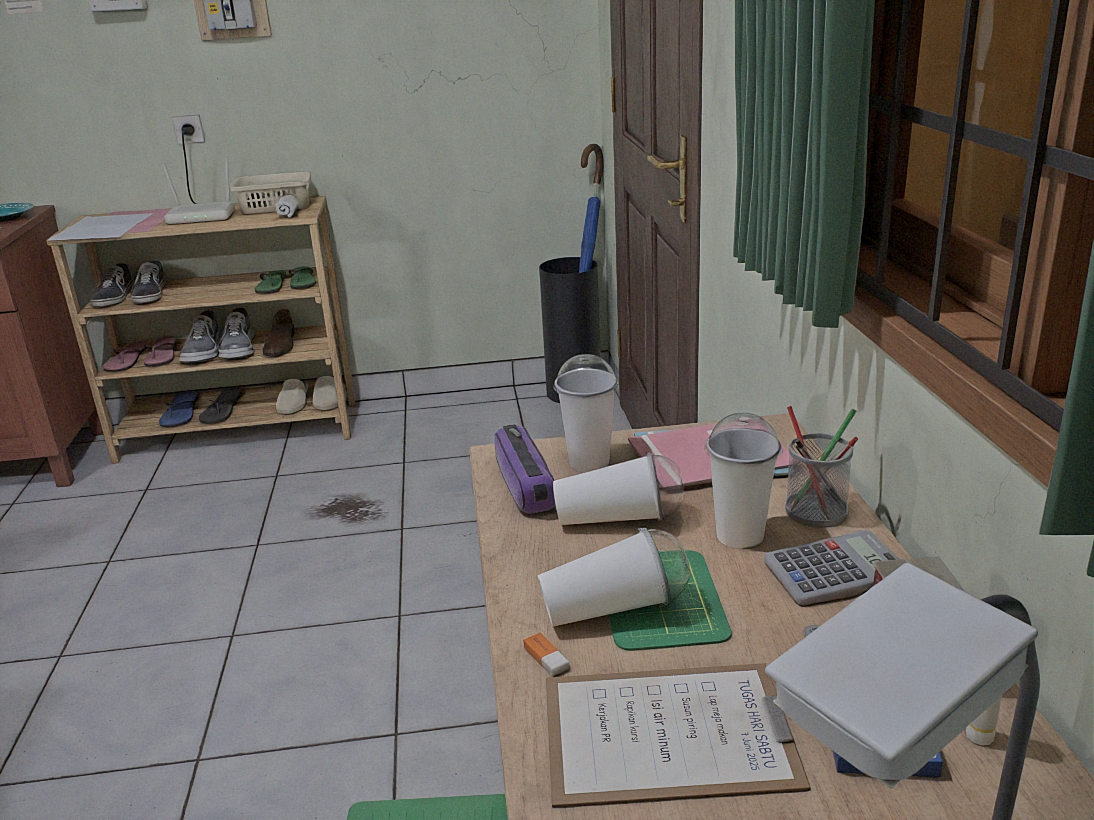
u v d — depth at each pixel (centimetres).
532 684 101.9
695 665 103.2
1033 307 97.5
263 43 298.5
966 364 108.5
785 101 126.5
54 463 300.3
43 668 223.9
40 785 191.2
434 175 321.6
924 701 50.7
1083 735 91.4
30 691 216.9
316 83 305.2
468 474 297.5
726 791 87.1
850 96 112.0
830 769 89.3
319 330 332.4
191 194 314.6
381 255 330.7
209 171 312.3
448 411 340.0
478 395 351.1
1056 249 93.2
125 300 305.3
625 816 85.7
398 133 314.6
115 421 343.8
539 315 346.8
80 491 301.1
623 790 87.8
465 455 309.0
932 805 85.0
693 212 211.6
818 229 118.9
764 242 139.7
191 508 287.7
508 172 324.2
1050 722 96.6
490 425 328.0
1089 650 89.2
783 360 165.1
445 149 318.5
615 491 125.2
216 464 312.8
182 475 307.1
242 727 202.9
